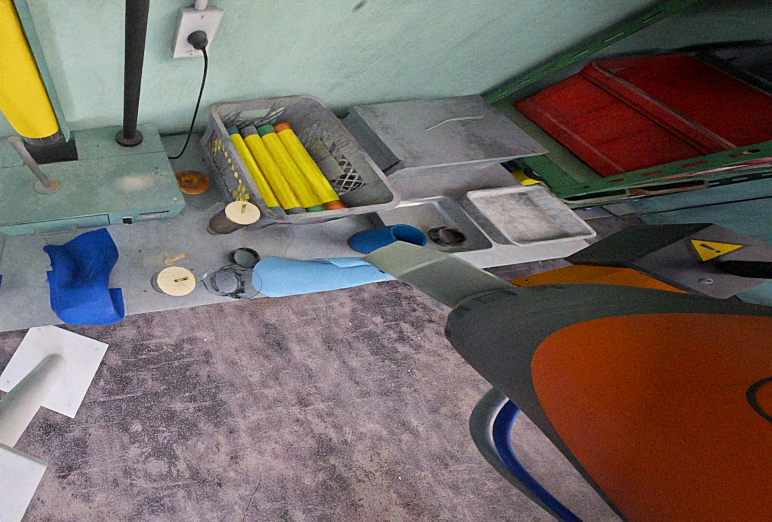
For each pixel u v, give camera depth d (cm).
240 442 100.6
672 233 12.0
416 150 52.0
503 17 44.9
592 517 90.7
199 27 37.3
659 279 12.0
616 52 57.9
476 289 15.7
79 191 47.3
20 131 42.3
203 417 104.2
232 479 95.9
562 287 11.8
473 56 53.5
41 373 89.5
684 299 9.1
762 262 10.5
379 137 53.6
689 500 5.8
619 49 57.0
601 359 8.3
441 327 118.4
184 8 36.3
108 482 95.8
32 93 34.2
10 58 28.7
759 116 51.0
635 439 6.8
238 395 107.4
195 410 105.3
